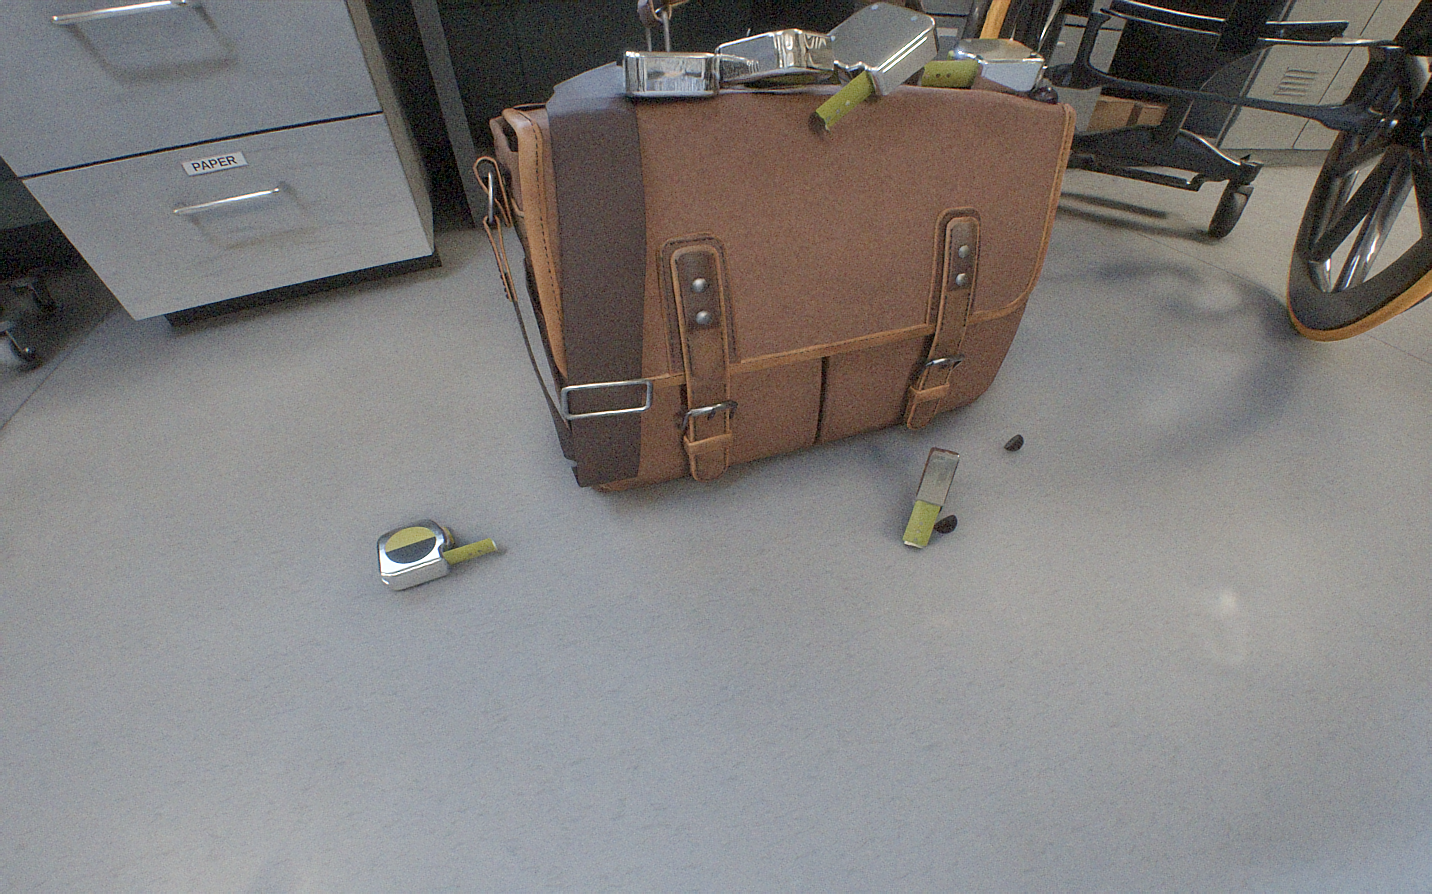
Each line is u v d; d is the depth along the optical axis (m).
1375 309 0.530
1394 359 0.671
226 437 0.549
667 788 0.308
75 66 0.466
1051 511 0.464
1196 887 0.255
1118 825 0.282
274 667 0.357
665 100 0.276
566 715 0.340
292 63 0.545
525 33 1.099
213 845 0.271
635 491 0.485
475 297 0.773
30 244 0.996
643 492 0.484
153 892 0.251
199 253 0.646
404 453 0.525
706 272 0.328
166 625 0.378
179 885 0.255
